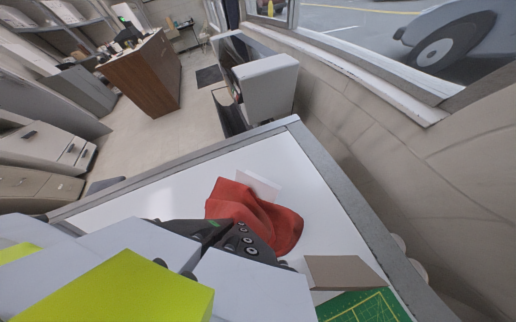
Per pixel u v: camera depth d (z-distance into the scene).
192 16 3.305
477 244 0.256
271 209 0.194
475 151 0.216
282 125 0.296
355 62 0.413
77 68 1.996
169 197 0.244
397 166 0.383
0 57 1.552
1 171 0.979
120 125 2.141
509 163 0.195
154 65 1.534
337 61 0.444
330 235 0.177
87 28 2.000
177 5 2.986
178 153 1.524
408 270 0.138
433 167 0.287
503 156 0.197
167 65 2.042
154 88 1.630
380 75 0.357
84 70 2.108
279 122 0.301
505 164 0.198
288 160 0.251
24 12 1.792
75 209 0.257
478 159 0.217
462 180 0.243
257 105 0.569
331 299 0.138
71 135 1.471
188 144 1.579
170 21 2.966
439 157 0.269
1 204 0.993
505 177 0.202
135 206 0.243
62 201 1.224
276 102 0.594
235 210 0.124
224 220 0.094
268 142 0.281
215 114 1.820
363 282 0.113
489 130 0.198
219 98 2.033
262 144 0.280
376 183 0.489
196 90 2.312
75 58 2.065
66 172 1.416
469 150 0.222
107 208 0.249
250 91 0.494
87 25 1.977
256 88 0.491
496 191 0.213
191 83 2.521
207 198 0.233
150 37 1.630
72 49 2.120
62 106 1.453
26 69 1.666
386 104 0.349
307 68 0.615
